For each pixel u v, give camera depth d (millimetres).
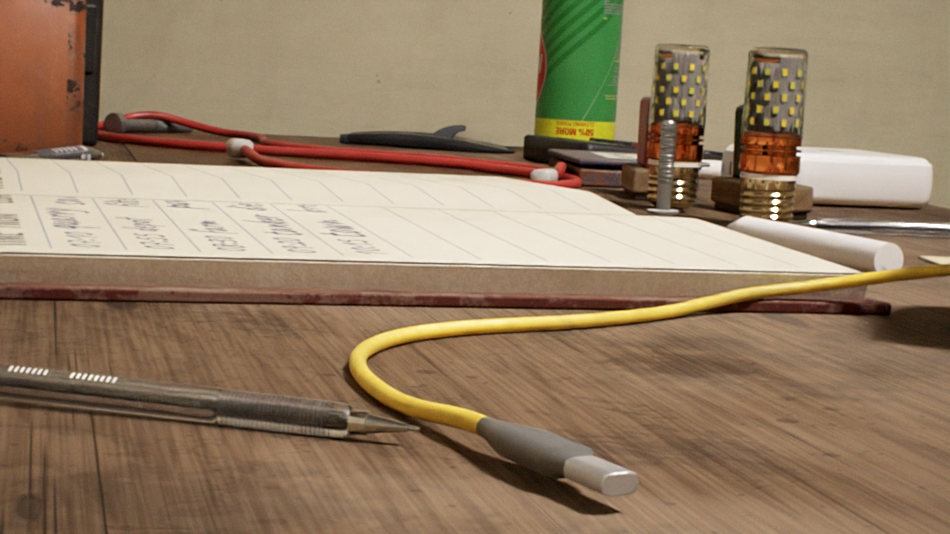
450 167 1194
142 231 565
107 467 311
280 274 525
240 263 521
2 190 703
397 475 318
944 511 314
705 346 488
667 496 313
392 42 1654
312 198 743
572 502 305
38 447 323
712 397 412
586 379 426
